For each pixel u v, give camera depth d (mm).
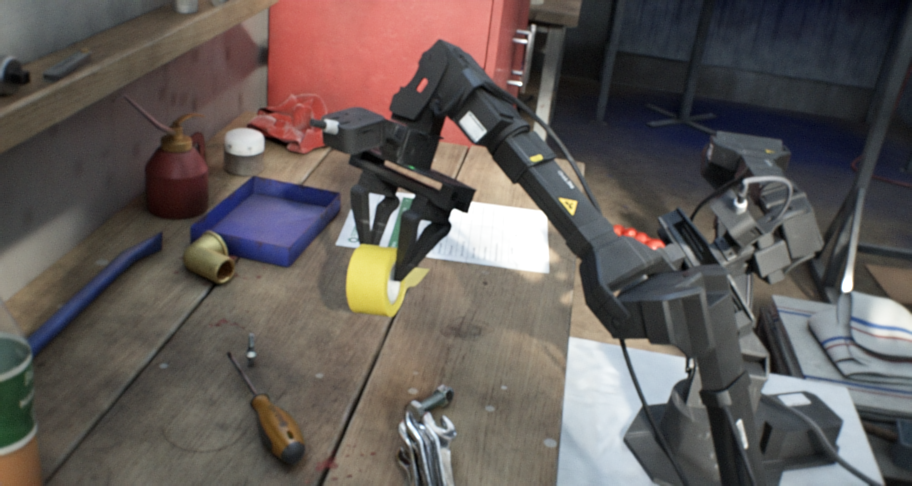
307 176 1481
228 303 1093
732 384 755
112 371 947
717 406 749
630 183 4097
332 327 1071
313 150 1576
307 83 1824
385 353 1034
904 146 5089
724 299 762
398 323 1095
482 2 1703
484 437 917
